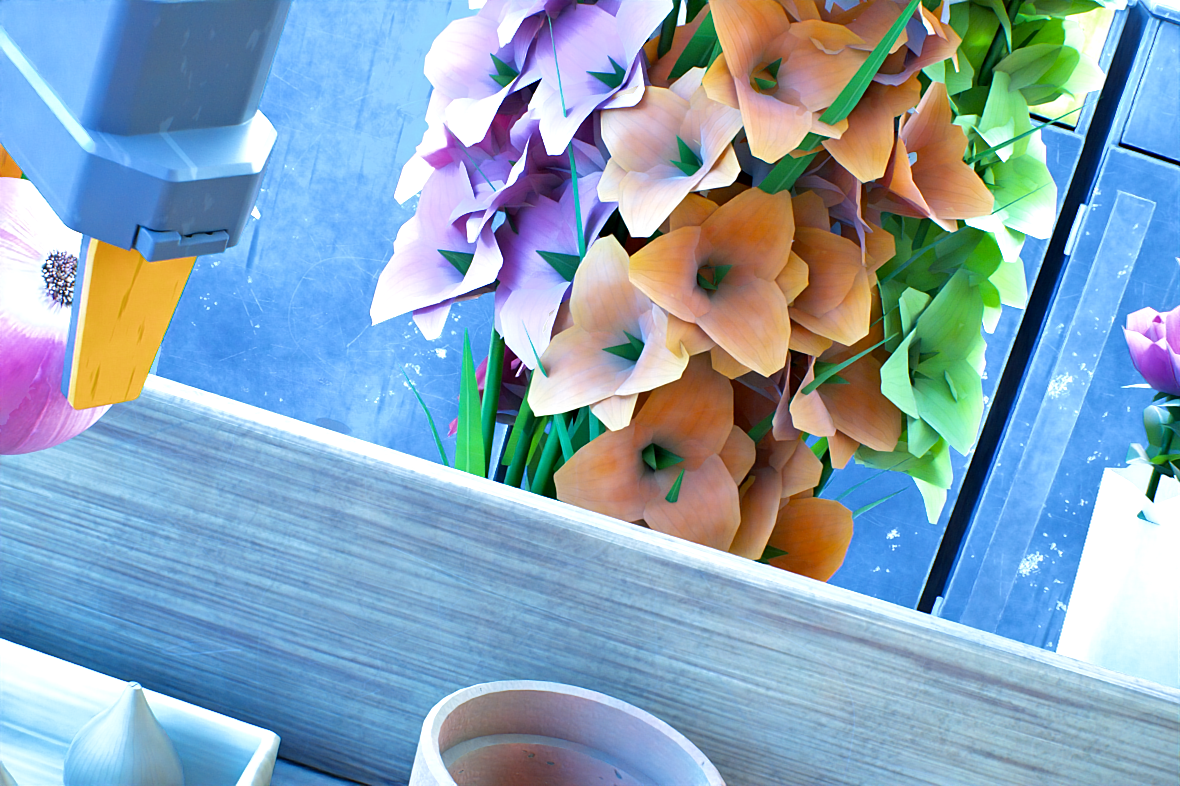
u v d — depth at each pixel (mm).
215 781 785
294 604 807
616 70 851
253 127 506
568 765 757
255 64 495
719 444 863
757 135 774
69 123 481
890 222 900
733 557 789
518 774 755
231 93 496
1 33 500
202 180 484
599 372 849
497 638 800
